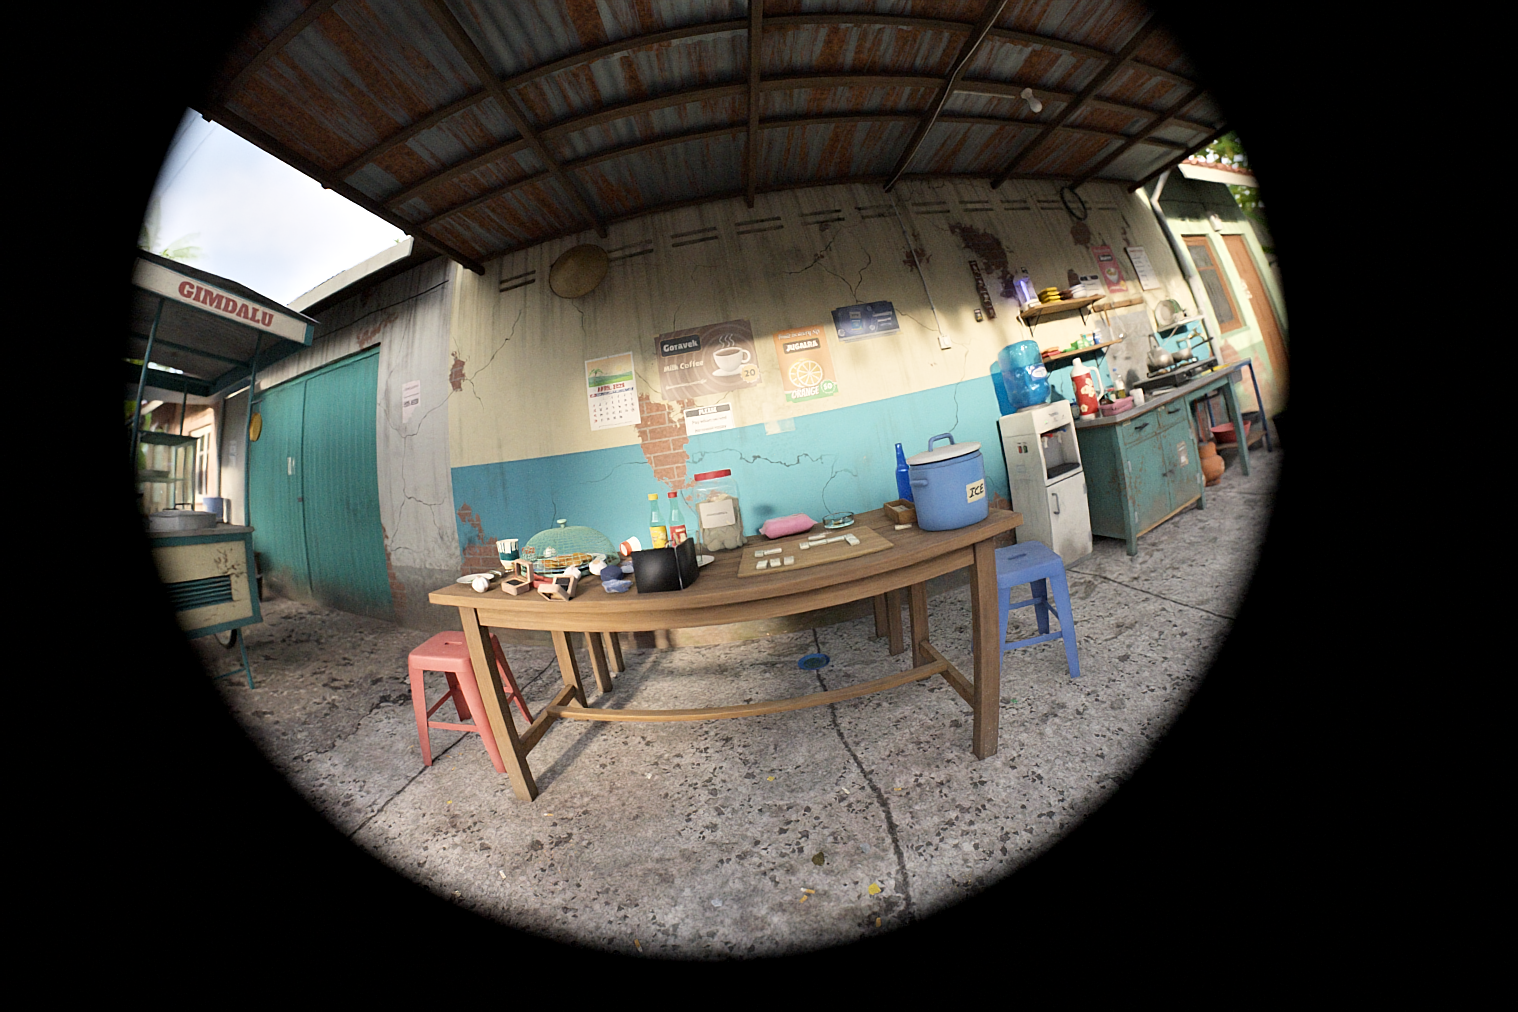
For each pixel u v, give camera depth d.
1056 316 1.970
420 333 2.431
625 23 0.984
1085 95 1.144
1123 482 1.230
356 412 2.451
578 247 2.346
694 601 0.745
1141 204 2.059
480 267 2.400
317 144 0.965
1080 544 1.340
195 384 1.567
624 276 2.320
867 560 0.749
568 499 2.056
